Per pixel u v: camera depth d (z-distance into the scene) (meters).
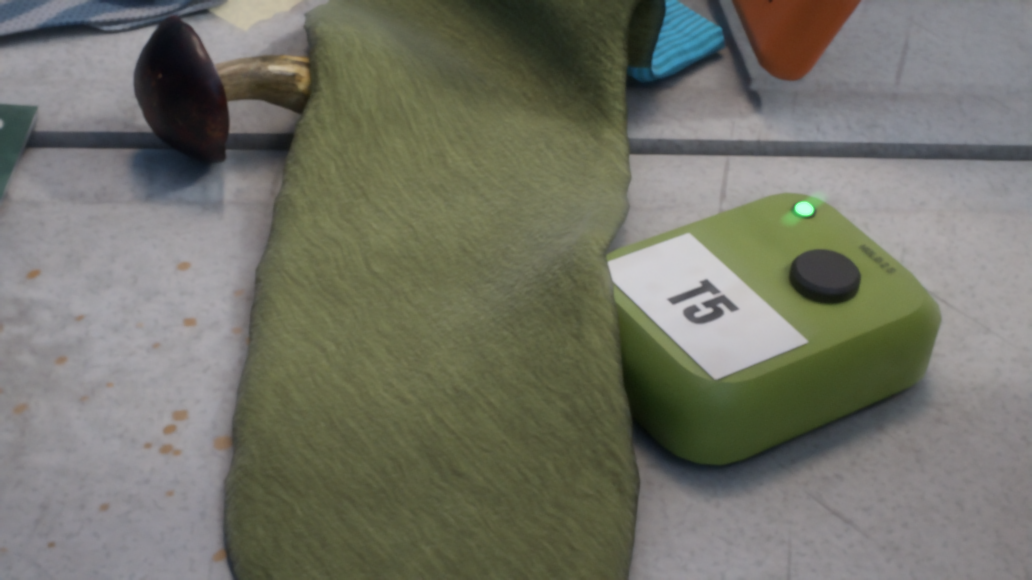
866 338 0.414
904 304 0.422
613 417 0.399
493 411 0.404
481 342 0.417
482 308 0.425
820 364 0.408
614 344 0.408
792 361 0.405
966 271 0.467
